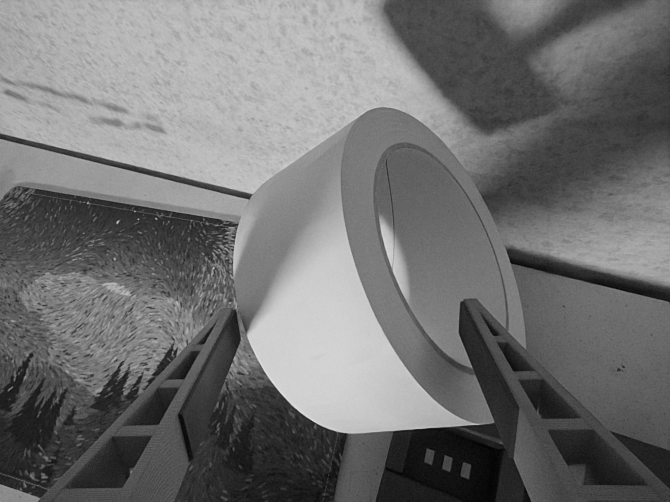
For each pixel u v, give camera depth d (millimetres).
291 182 129
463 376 120
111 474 85
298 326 116
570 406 84
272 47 308
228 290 441
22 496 371
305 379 122
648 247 353
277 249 121
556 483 71
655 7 207
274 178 147
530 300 404
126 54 370
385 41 272
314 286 110
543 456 75
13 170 570
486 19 238
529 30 236
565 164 308
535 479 79
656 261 365
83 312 448
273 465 356
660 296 406
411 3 245
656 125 258
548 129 287
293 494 344
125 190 530
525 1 224
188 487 355
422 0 241
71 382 412
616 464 74
